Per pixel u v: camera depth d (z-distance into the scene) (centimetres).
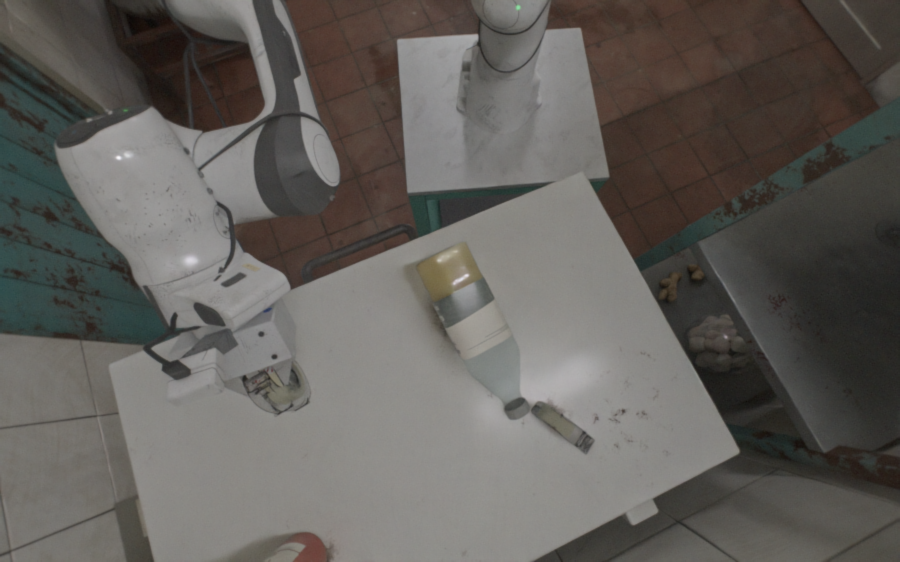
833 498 53.7
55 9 130.6
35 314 88.2
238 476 58.4
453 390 61.6
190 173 32.6
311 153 36.5
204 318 33.3
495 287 65.5
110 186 28.8
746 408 94.4
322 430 60.0
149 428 59.7
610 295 65.5
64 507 71.2
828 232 64.9
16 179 97.8
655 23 184.5
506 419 60.8
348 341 63.2
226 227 37.7
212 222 34.5
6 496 63.7
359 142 167.9
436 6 184.9
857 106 175.4
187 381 30.2
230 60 176.5
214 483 58.1
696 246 64.8
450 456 59.4
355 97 173.0
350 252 68.7
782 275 63.1
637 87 176.2
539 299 65.2
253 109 170.8
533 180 80.7
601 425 60.8
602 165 81.7
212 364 31.0
